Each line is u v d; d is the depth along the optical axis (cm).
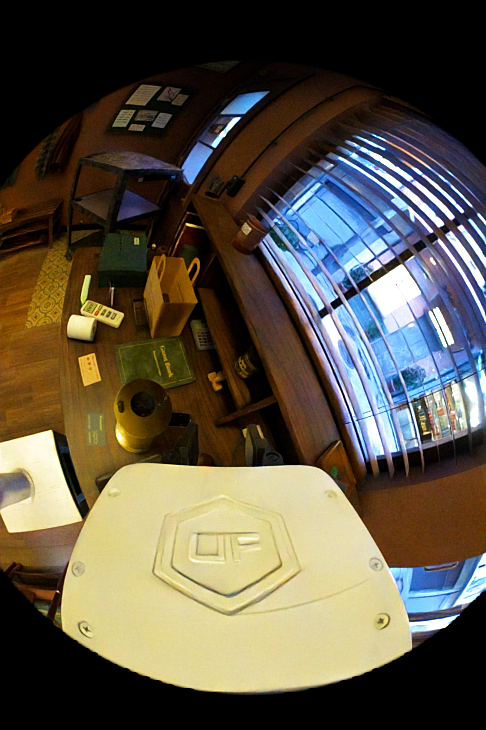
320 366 47.9
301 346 46.6
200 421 57.4
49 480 32.3
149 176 64.9
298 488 6.5
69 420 34.1
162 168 62.9
